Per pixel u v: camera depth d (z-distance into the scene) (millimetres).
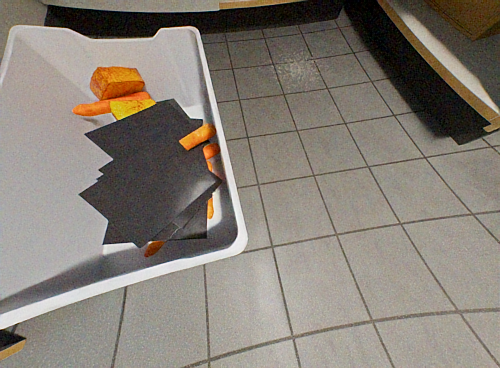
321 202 494
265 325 379
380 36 768
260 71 718
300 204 490
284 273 419
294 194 502
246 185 511
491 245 460
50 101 396
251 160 546
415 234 464
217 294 400
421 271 430
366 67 731
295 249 441
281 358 361
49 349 369
